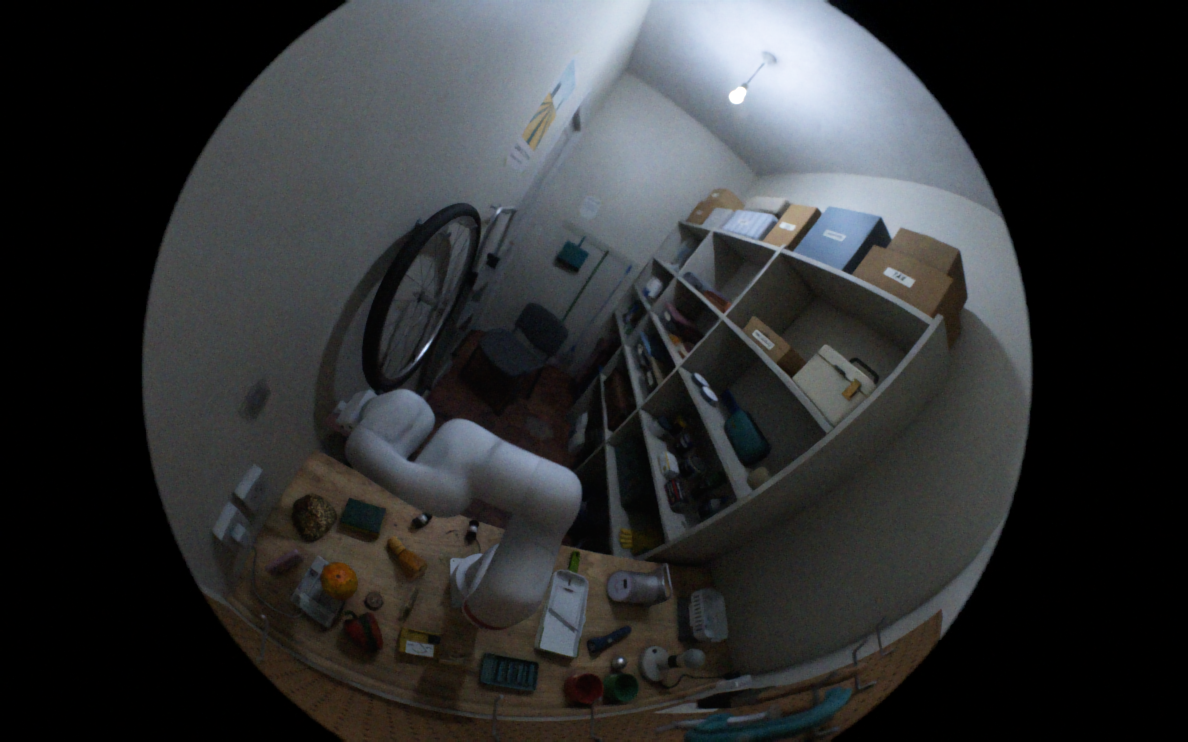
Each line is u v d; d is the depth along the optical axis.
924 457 0.499
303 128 0.164
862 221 0.697
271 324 0.293
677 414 1.584
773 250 1.104
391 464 0.256
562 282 2.742
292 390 0.409
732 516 0.782
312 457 0.546
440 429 0.313
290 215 0.236
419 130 0.390
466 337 2.777
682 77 1.329
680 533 0.975
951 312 0.413
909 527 0.451
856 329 0.901
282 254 0.258
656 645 0.654
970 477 0.314
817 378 0.787
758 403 1.253
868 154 0.804
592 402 2.554
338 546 0.451
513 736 0.172
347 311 0.518
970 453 0.341
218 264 0.146
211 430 0.193
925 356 0.437
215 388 0.195
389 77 0.225
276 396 0.359
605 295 2.822
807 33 0.384
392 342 0.879
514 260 2.605
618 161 2.096
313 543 0.414
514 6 0.270
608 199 2.291
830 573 0.608
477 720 0.214
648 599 0.711
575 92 1.057
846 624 0.450
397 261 0.529
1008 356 0.237
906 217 0.718
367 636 0.317
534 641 0.533
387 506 0.599
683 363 1.384
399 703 0.184
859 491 0.666
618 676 0.491
